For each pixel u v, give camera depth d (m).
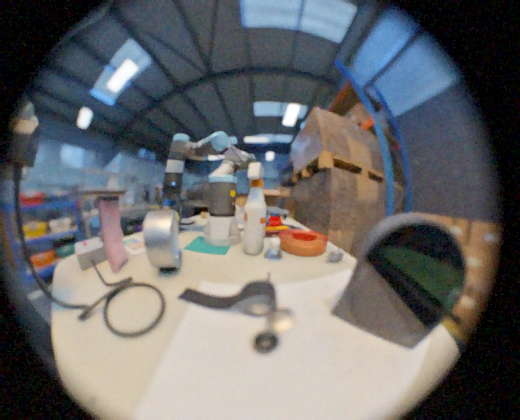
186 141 0.303
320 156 0.780
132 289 0.081
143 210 1.623
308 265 0.209
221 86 2.360
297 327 0.072
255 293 0.096
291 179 5.898
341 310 0.064
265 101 3.387
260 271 0.200
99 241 0.097
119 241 0.122
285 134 6.362
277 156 8.815
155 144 5.049
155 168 3.992
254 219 0.259
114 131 1.906
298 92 2.488
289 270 0.199
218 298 0.121
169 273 0.155
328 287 0.127
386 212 0.636
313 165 1.089
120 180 2.167
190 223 0.546
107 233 0.085
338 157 0.706
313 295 0.119
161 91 1.621
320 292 0.122
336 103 1.051
